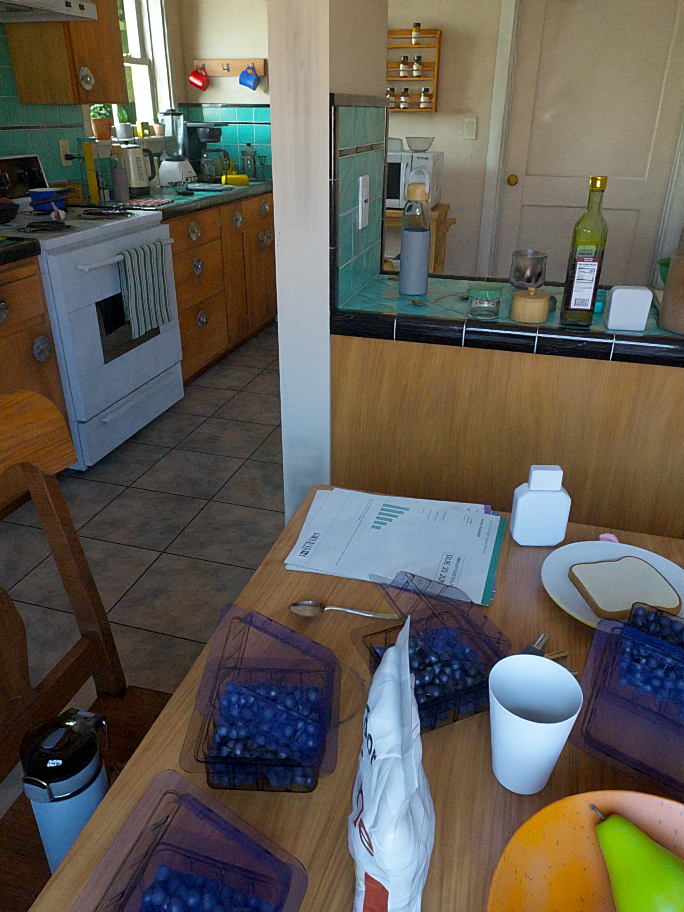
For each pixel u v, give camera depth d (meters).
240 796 0.616
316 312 1.470
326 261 1.415
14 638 0.898
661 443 1.391
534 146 3.838
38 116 3.008
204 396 3.437
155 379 3.014
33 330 2.308
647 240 3.867
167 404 3.144
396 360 1.479
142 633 1.884
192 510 2.461
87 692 1.692
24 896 0.819
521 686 0.640
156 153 3.929
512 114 3.790
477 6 3.551
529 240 4.058
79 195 3.143
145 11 3.827
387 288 1.675
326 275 1.428
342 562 0.930
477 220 4.003
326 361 1.513
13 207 2.596
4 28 2.765
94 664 1.051
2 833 0.890
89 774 0.725
